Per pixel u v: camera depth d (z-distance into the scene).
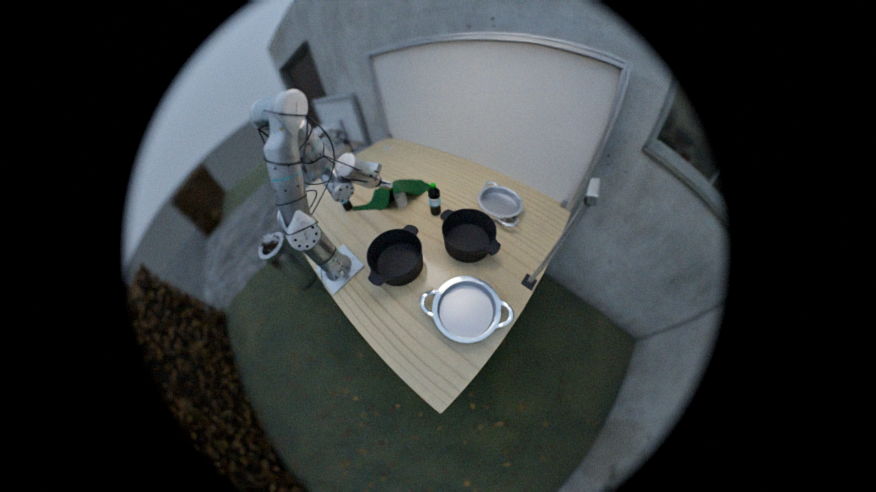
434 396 0.571
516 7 0.376
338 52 1.232
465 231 0.951
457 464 0.894
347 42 1.077
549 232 0.896
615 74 0.316
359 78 1.421
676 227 0.484
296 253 1.696
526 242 0.881
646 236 0.692
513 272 0.804
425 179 1.240
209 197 3.080
